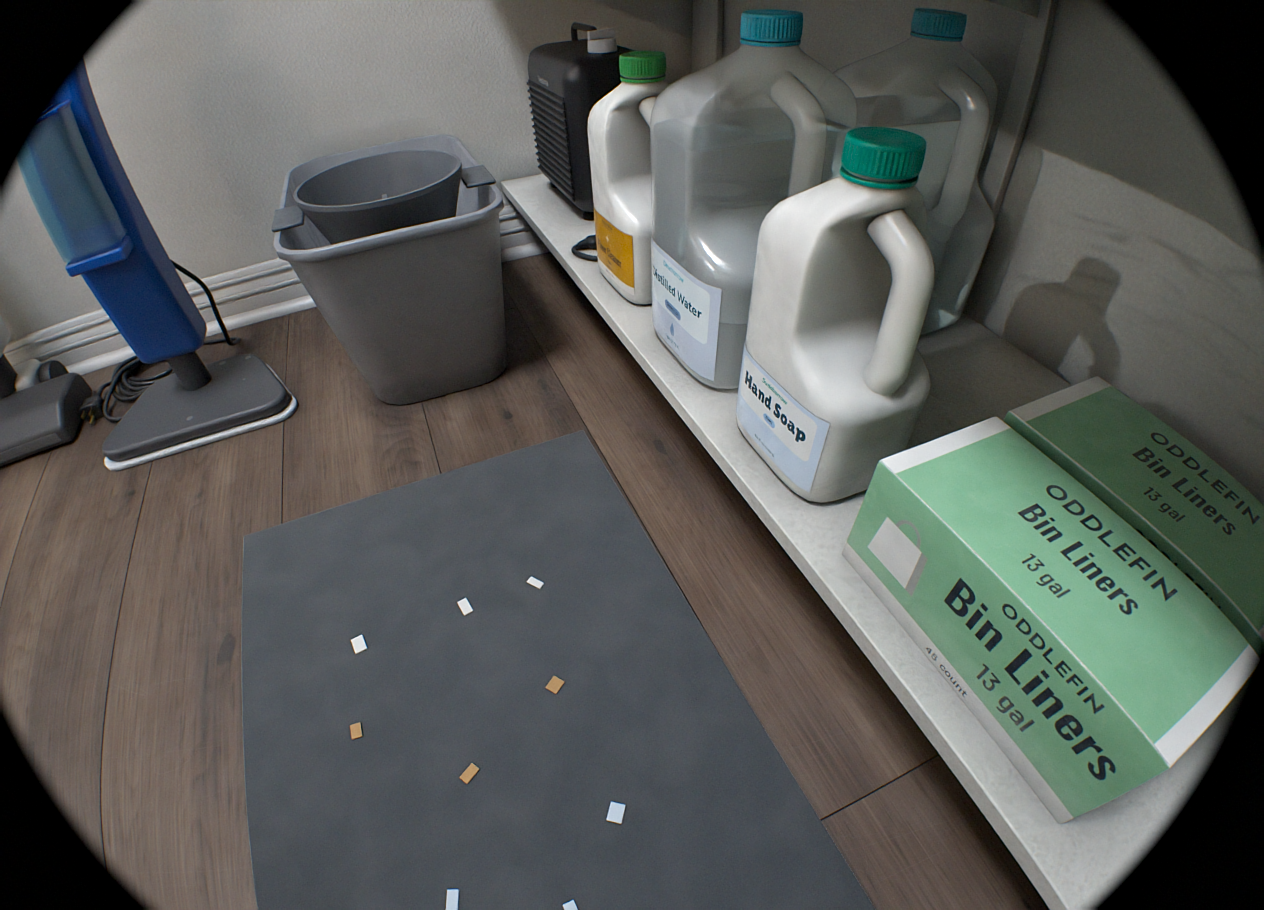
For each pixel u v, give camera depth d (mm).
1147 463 316
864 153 296
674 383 550
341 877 373
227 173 816
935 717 315
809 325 368
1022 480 313
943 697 323
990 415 497
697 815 400
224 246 883
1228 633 232
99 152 546
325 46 757
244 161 815
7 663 494
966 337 585
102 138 550
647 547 575
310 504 645
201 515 640
